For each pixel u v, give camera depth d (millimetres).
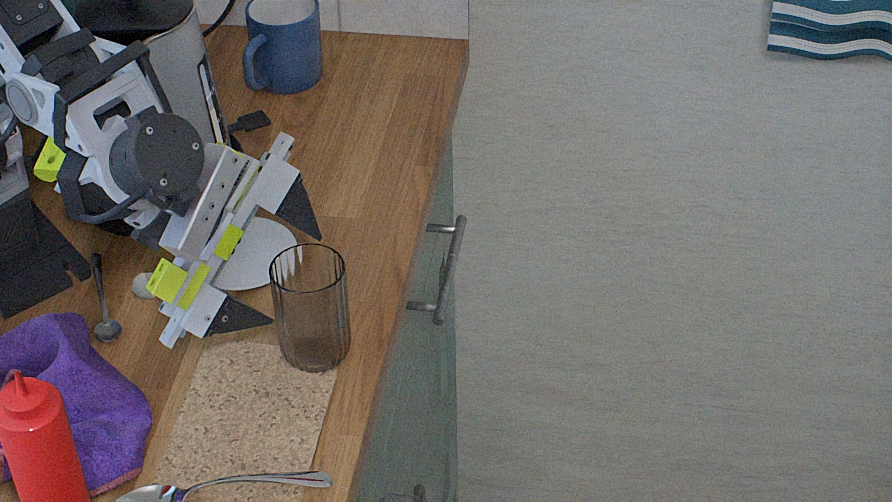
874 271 1897
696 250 1919
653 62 1748
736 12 1687
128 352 1365
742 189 1846
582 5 1713
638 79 1767
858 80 1719
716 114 1781
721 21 1698
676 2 1691
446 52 1736
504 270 1989
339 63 1722
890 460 2116
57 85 1157
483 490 2279
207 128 1471
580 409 2136
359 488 1287
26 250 1454
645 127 1809
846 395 2045
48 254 1455
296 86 1666
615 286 1978
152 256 1467
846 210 1842
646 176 1856
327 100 1666
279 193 1260
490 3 1730
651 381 2080
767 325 1983
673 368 2058
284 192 1262
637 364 2063
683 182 1853
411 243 1478
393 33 1765
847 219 1851
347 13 1756
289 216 1279
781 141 1792
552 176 1878
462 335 2076
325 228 1497
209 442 1274
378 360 1355
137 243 1483
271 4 1678
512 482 2258
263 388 1323
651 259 1940
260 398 1314
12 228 1429
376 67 1714
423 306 1578
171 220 1157
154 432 1288
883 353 1985
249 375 1336
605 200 1890
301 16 1688
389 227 1497
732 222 1882
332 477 1250
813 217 1857
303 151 1594
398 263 1456
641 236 1918
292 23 1698
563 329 2041
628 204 1888
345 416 1303
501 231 1947
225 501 1224
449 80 1692
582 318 2023
